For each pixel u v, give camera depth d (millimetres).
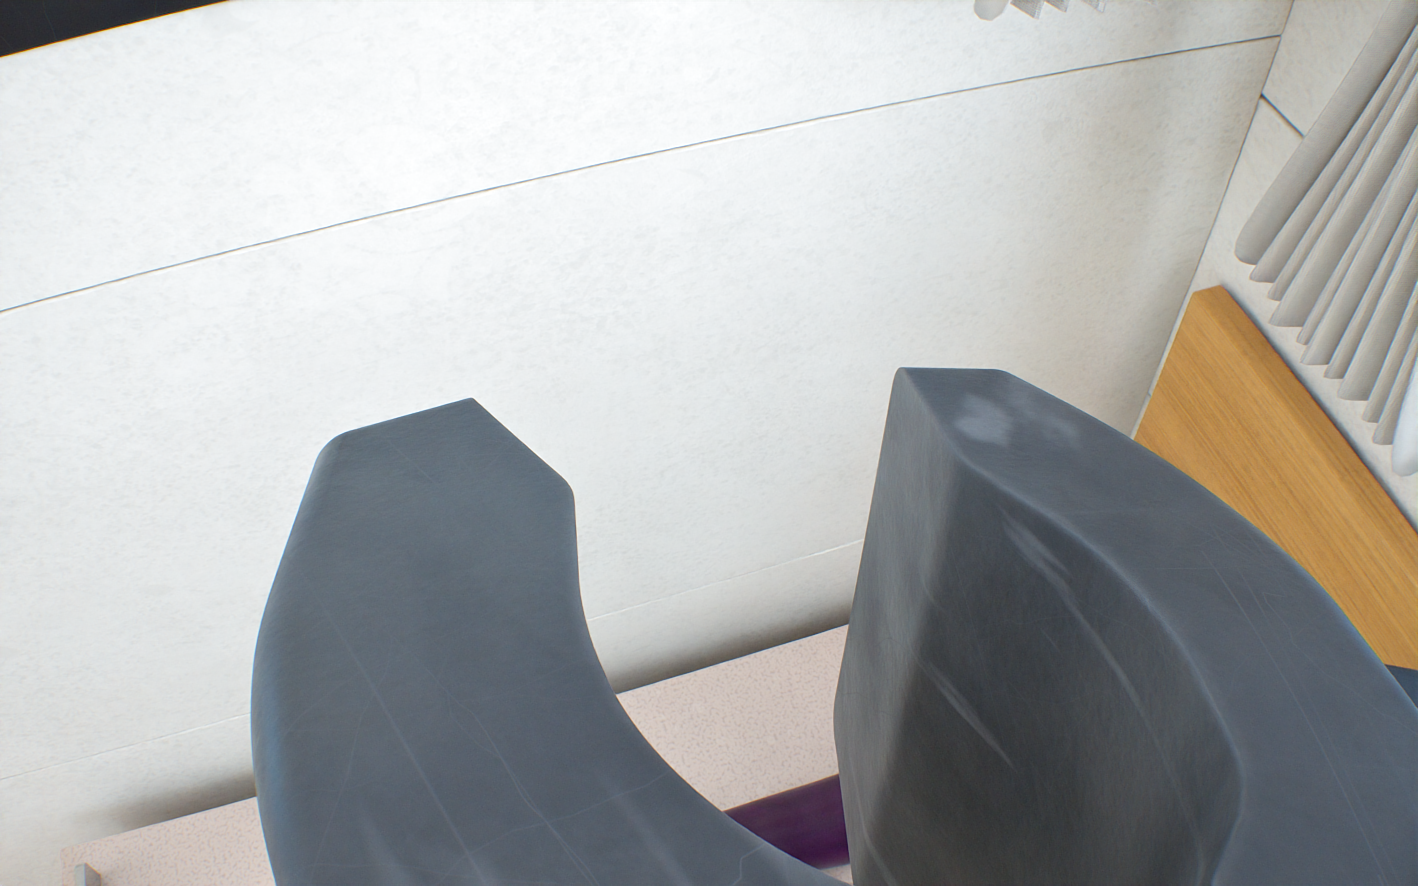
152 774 589
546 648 88
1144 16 425
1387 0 397
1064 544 104
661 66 378
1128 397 619
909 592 133
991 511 113
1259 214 434
